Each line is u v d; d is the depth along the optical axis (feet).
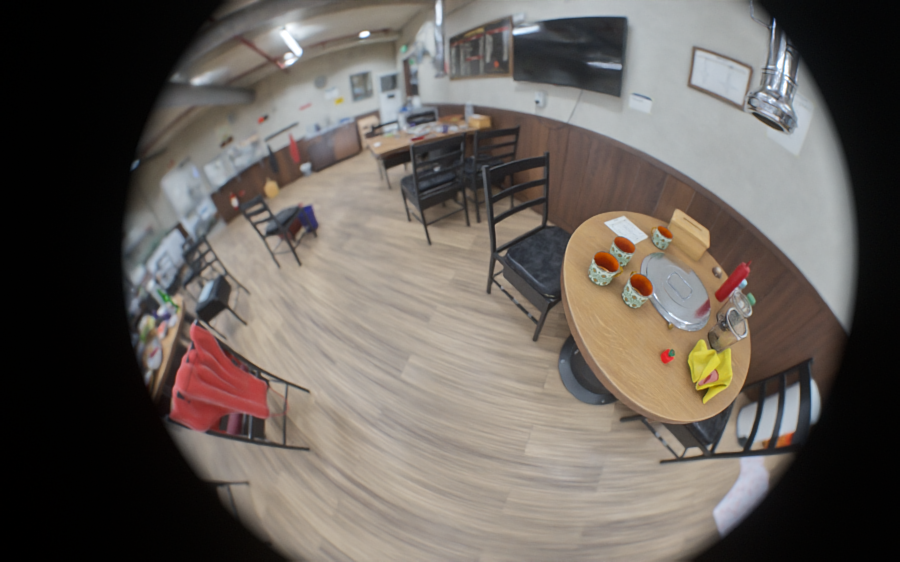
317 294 4.461
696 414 0.817
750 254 1.864
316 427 2.173
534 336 3.789
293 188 10.248
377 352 3.597
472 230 6.260
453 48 5.809
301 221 5.929
